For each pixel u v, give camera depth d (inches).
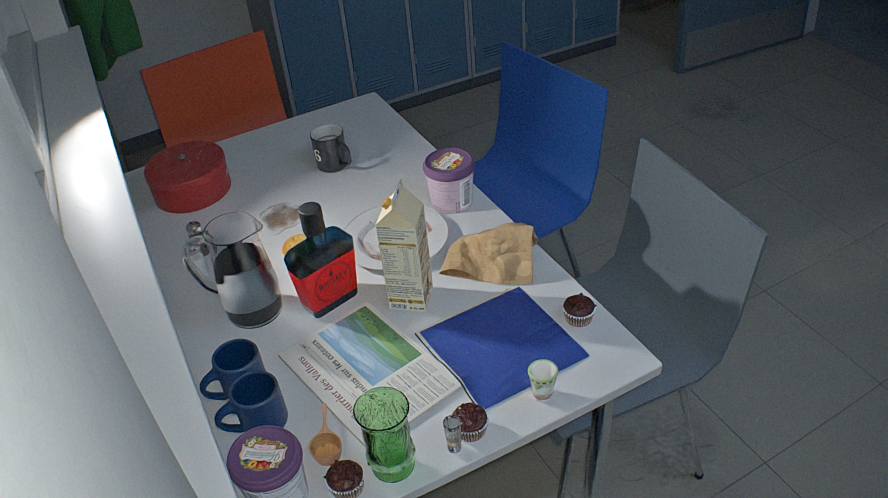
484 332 55.18
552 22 145.90
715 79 143.34
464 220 66.05
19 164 15.78
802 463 75.98
